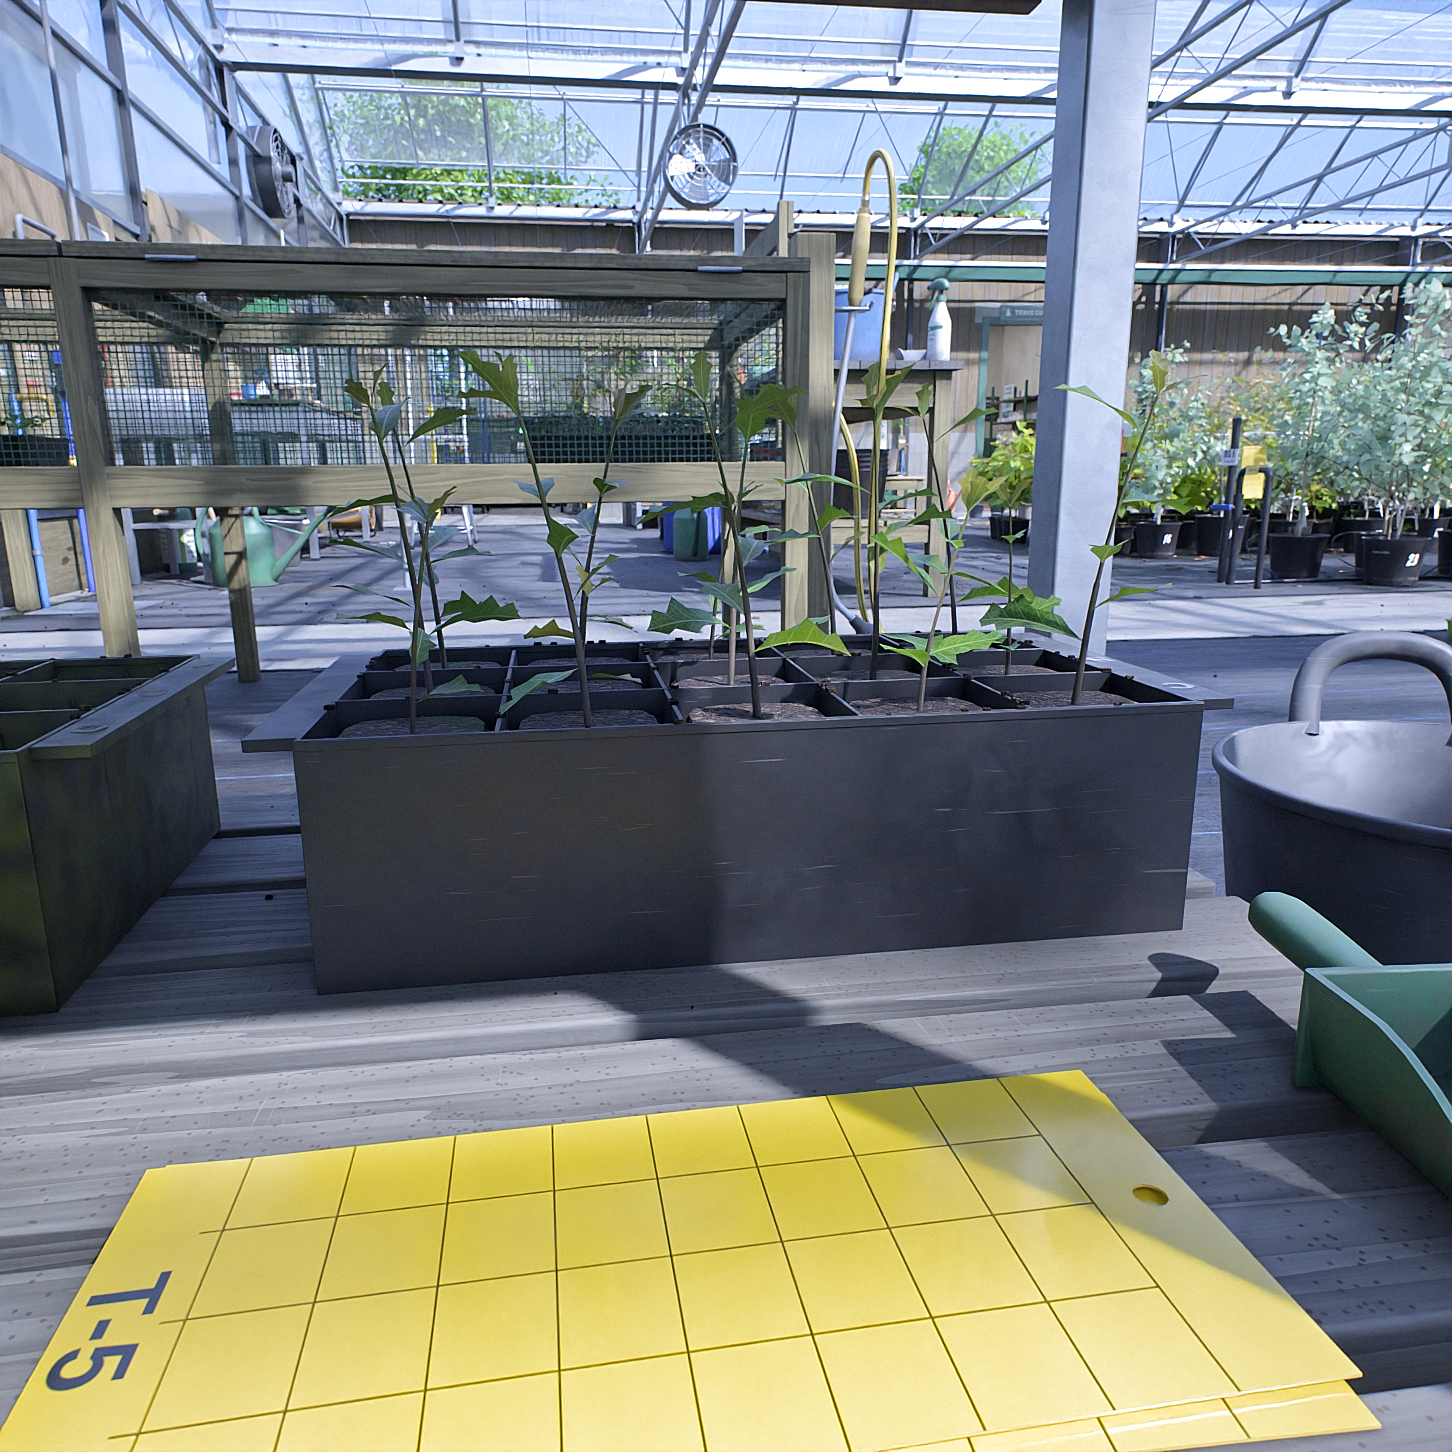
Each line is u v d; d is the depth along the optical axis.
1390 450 4.111
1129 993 0.417
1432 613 3.325
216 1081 0.350
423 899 0.405
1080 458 0.660
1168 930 0.457
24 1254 0.284
